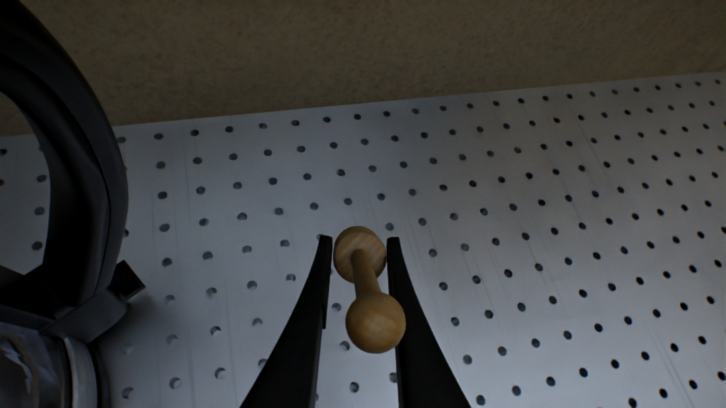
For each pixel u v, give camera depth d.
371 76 0.600
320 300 0.148
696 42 0.713
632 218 0.367
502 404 0.286
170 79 0.521
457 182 0.358
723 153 0.417
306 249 0.314
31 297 0.202
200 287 0.291
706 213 0.381
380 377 0.283
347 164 0.350
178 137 0.339
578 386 0.298
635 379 0.306
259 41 0.504
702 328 0.331
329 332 0.290
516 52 0.628
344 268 0.171
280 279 0.301
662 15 0.634
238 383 0.269
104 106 0.532
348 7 0.492
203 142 0.340
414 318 0.141
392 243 0.176
